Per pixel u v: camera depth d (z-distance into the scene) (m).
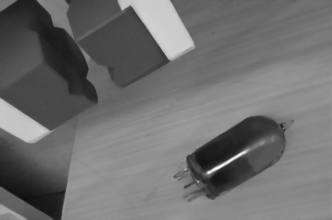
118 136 0.171
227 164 0.120
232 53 0.169
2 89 0.056
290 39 0.158
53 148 1.024
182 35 0.061
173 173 0.147
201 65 0.173
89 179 0.164
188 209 0.135
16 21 0.062
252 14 0.177
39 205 1.245
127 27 0.056
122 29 0.056
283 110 0.140
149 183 0.149
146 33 0.058
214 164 0.121
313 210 0.115
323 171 0.120
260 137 0.118
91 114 0.188
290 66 0.150
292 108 0.139
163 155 0.154
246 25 0.175
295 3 0.169
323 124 0.129
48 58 0.058
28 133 0.066
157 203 0.142
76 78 0.066
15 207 0.947
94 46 0.056
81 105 0.066
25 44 0.058
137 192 0.149
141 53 0.061
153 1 0.053
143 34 0.058
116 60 0.060
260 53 0.161
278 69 0.152
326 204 0.114
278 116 0.140
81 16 0.056
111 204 0.151
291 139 0.132
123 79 0.064
